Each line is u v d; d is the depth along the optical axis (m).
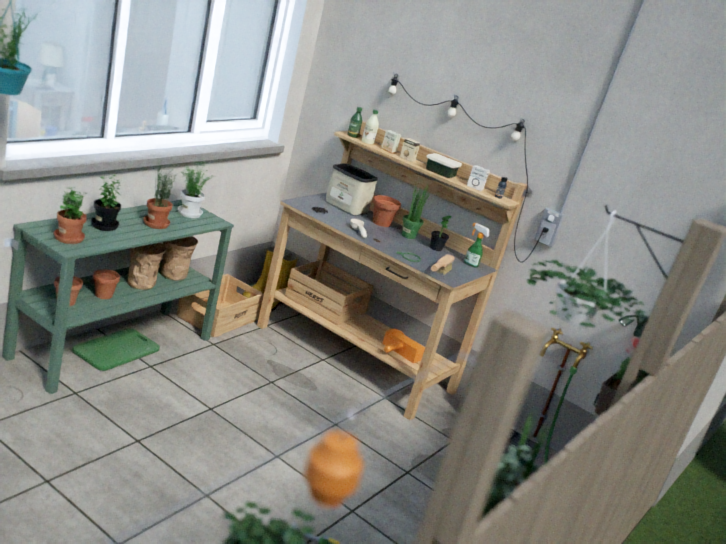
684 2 3.758
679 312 2.646
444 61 4.496
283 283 5.271
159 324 4.762
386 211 4.631
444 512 1.717
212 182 4.793
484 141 4.438
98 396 4.013
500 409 1.591
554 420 4.359
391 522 3.666
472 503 1.671
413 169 4.734
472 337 4.648
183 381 4.288
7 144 3.784
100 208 3.955
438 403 4.675
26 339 4.222
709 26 3.717
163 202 4.162
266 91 4.985
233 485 3.644
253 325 5.006
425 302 4.850
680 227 3.928
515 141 4.333
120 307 4.103
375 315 5.087
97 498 3.396
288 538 1.926
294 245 5.385
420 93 4.619
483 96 4.396
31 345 4.264
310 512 3.600
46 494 3.358
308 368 4.692
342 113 4.963
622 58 3.939
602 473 2.723
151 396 4.107
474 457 1.647
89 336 4.481
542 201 4.303
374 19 4.713
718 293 3.886
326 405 4.388
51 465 3.513
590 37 4.018
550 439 4.375
